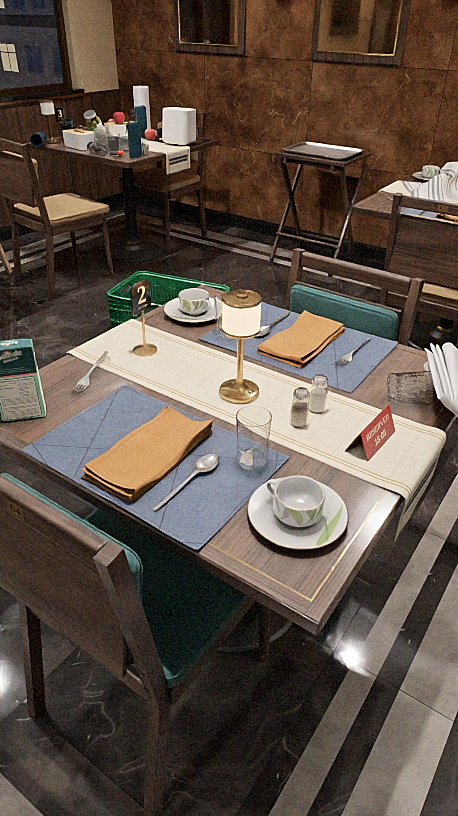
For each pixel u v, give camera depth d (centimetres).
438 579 182.8
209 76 425.3
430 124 355.8
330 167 355.2
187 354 147.6
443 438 120.9
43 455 113.3
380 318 163.2
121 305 286.1
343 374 140.6
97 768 135.7
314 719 146.0
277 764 137.2
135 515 100.1
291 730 143.7
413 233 240.4
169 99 454.0
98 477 106.3
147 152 345.7
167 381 136.8
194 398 131.0
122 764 136.5
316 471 111.2
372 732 143.6
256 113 417.8
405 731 144.0
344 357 146.8
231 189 460.1
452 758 139.0
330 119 389.4
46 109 356.9
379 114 370.0
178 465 111.6
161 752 116.4
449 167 291.2
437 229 234.6
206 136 450.5
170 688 108.0
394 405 130.4
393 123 367.8
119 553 77.6
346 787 133.4
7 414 121.3
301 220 437.4
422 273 244.1
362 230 413.3
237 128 432.0
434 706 149.3
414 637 165.7
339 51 363.5
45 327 320.4
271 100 406.8
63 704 148.0
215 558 93.2
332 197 414.6
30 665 134.4
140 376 138.3
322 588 88.8
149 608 116.6
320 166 358.6
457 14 321.9
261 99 410.6
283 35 381.2
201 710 147.4
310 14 365.7
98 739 141.1
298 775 135.3
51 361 290.0
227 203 468.5
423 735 143.3
